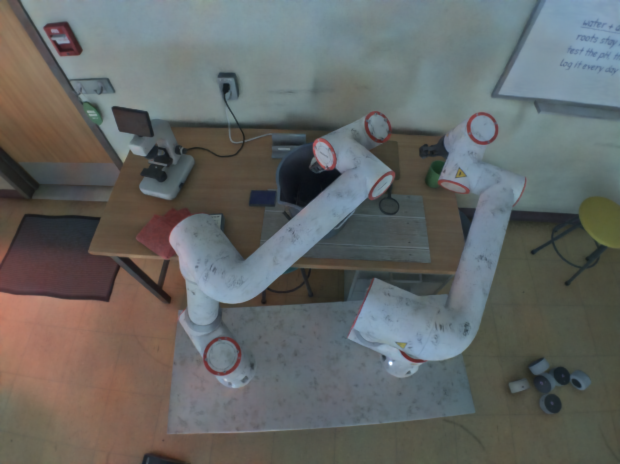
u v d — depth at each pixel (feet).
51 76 5.233
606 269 6.737
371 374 3.844
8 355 5.980
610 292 6.476
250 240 4.385
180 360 3.938
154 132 4.164
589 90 4.381
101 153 6.895
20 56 4.890
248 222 4.520
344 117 5.280
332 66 4.520
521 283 6.636
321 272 6.832
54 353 6.025
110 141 6.025
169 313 6.433
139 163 5.069
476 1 3.618
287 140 5.016
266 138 5.279
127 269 5.051
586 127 5.007
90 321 6.346
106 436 5.339
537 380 5.560
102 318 6.378
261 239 4.381
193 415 3.637
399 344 2.159
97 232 4.469
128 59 4.546
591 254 6.670
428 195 4.706
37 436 5.289
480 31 3.919
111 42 4.318
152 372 5.885
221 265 2.357
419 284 4.823
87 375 5.839
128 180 4.908
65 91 5.002
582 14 3.522
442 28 3.940
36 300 6.552
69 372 5.858
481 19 3.790
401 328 2.115
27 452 5.150
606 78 4.182
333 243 4.340
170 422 3.597
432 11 3.775
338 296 6.577
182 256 2.499
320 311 4.227
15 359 5.947
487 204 2.467
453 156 2.635
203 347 3.387
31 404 5.552
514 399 5.560
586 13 3.504
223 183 4.850
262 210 4.612
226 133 5.348
